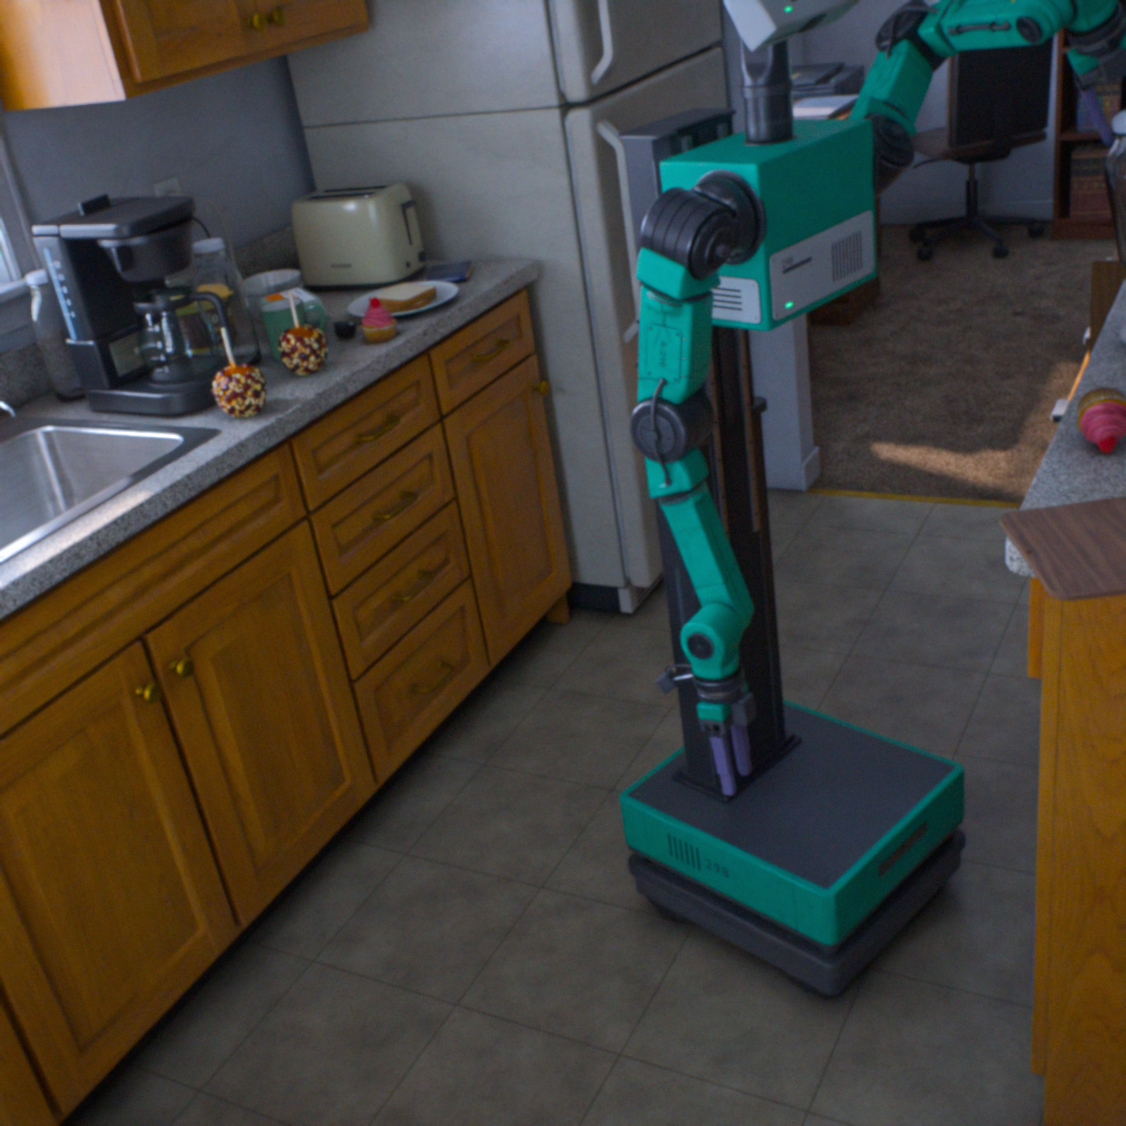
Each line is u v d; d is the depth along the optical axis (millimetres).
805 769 2237
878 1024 2047
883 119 1796
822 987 2070
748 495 2042
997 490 3601
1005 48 5073
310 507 2321
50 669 1859
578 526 3217
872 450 3955
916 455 3878
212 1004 2304
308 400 2251
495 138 2826
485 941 2341
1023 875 2285
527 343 2915
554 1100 2012
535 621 3121
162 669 2047
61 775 1896
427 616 2684
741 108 3345
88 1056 1996
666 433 1707
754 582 2110
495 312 2787
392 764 2625
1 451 2277
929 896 2213
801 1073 1987
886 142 1783
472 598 2824
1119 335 1944
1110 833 1570
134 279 2206
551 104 2729
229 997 2313
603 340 2936
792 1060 2011
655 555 3215
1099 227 5472
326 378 2338
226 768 2210
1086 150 5406
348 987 2291
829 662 2969
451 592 2762
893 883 2093
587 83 2681
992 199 5923
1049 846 1620
